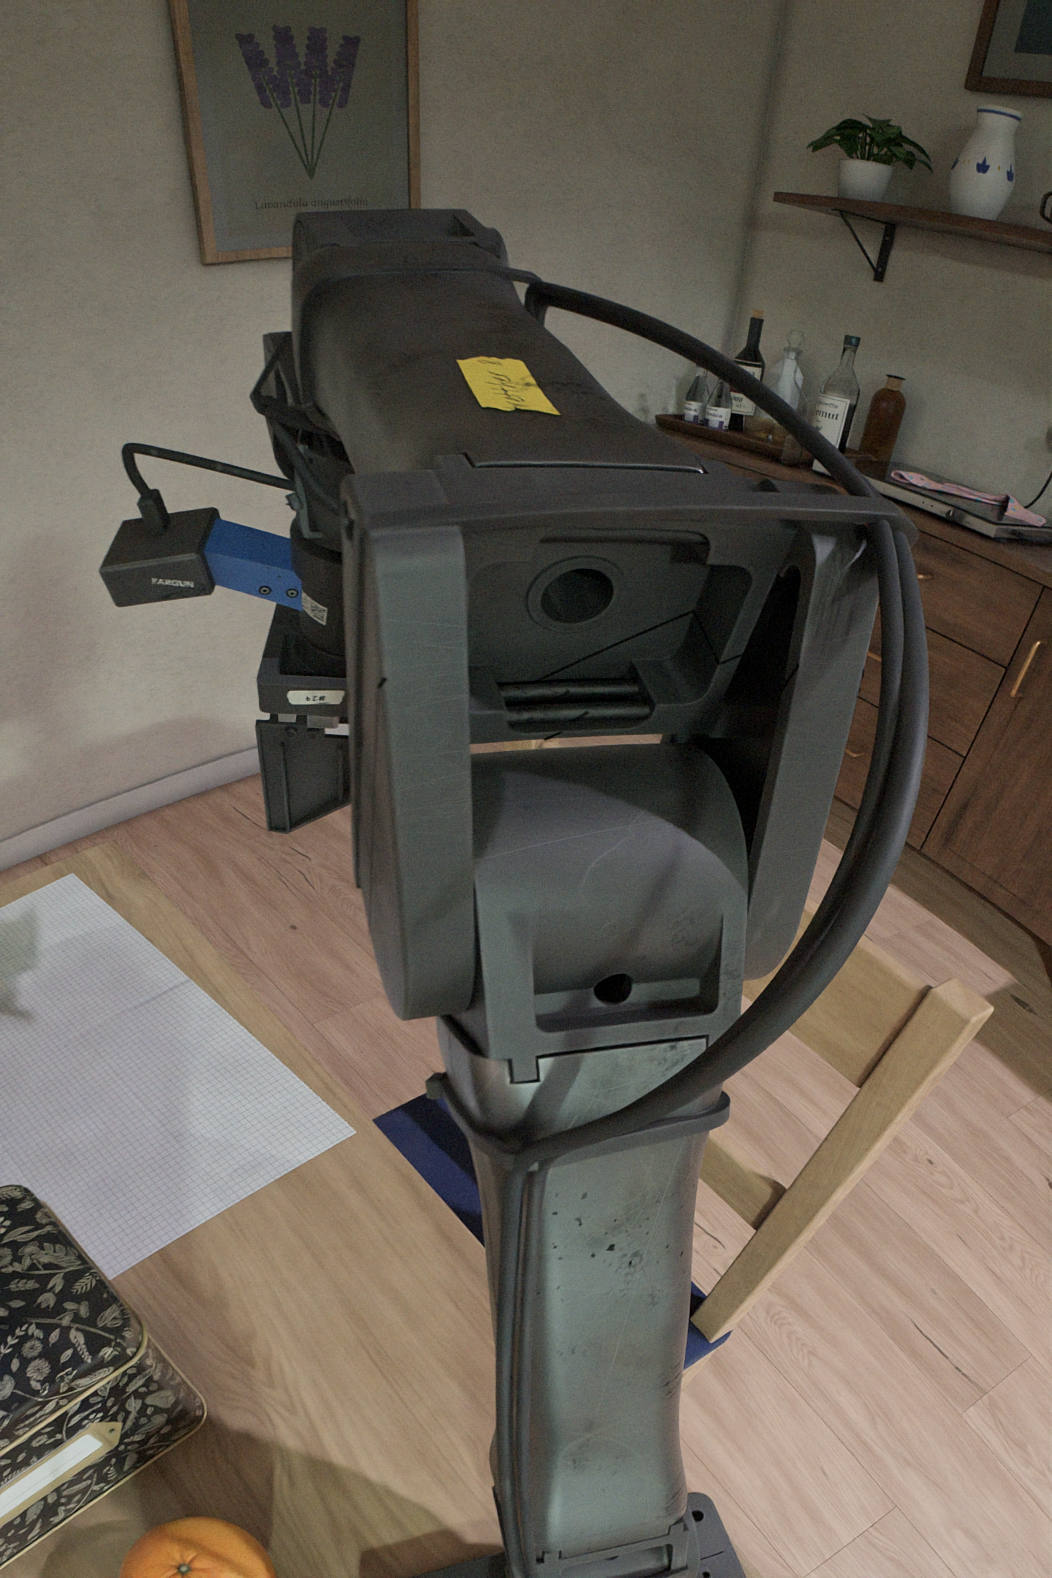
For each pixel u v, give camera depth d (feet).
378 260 0.422
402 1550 1.515
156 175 2.193
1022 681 3.953
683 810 0.521
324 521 0.803
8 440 3.367
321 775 1.215
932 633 4.179
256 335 3.356
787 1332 4.344
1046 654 3.706
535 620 0.456
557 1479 0.925
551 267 3.427
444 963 0.561
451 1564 1.504
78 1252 1.269
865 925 0.366
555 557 0.408
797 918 0.572
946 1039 1.467
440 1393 1.636
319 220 0.435
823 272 3.359
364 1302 1.715
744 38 1.858
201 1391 1.641
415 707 0.406
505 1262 0.692
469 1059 0.641
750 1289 2.360
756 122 2.484
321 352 0.479
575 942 0.562
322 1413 1.622
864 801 0.354
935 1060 1.512
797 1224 2.075
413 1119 3.001
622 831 0.520
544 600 0.462
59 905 2.251
